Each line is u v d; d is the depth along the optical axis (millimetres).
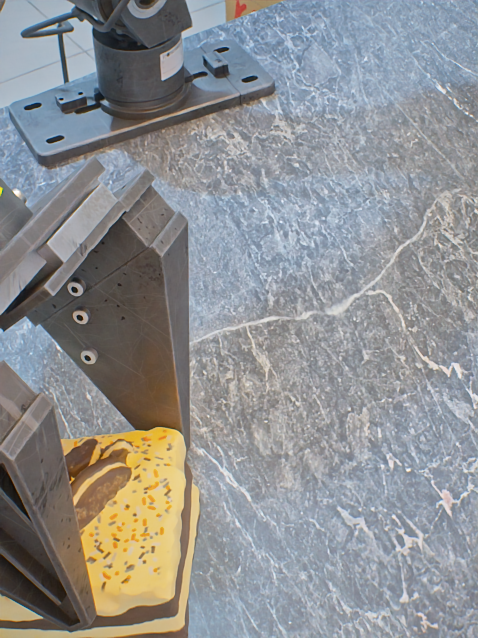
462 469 602
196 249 730
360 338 672
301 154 800
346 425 625
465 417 627
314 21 929
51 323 419
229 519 582
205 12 2456
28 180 785
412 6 944
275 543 571
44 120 818
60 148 793
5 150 811
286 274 712
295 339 672
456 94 850
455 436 618
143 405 427
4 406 311
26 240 340
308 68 879
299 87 860
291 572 559
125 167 793
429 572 557
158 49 784
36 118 820
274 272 714
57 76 2287
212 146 809
